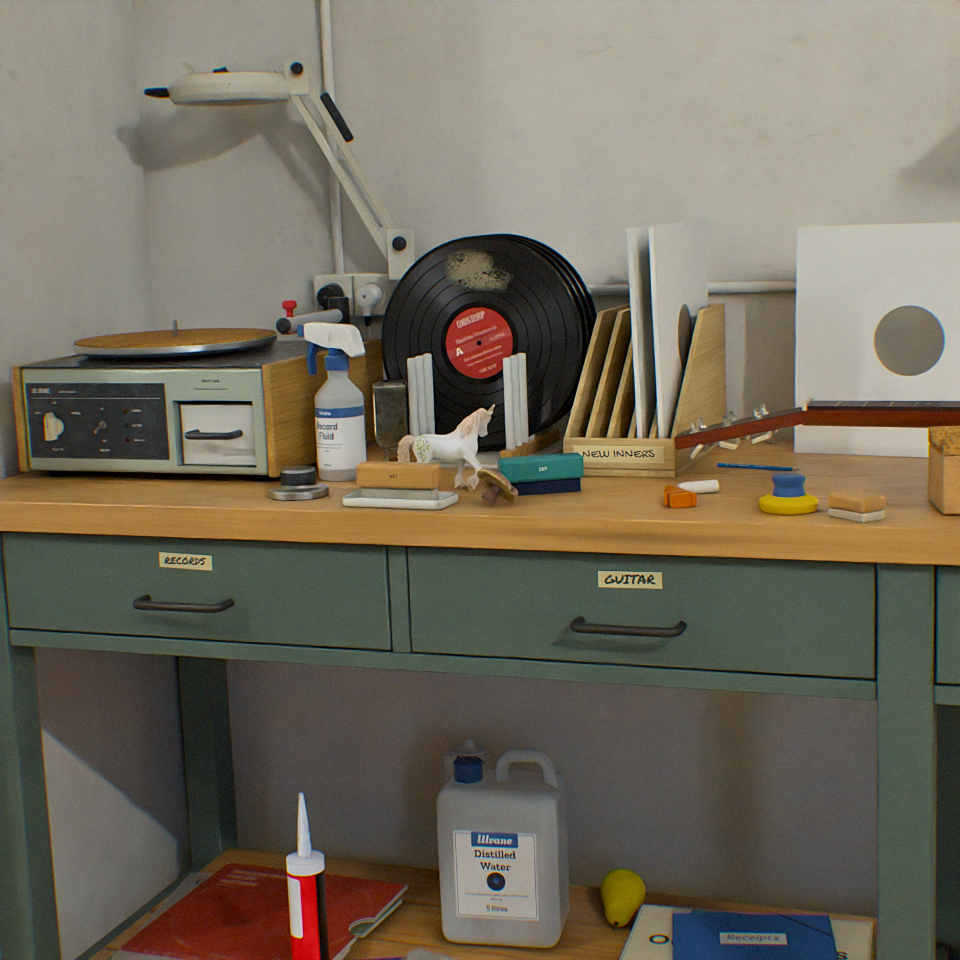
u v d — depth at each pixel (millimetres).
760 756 2529
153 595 2110
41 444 2297
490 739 2679
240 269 2688
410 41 2525
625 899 2423
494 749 2680
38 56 2438
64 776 2537
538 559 1924
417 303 2361
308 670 2771
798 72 2339
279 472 2186
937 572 1772
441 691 2694
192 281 2721
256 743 2830
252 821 2859
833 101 2330
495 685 2660
